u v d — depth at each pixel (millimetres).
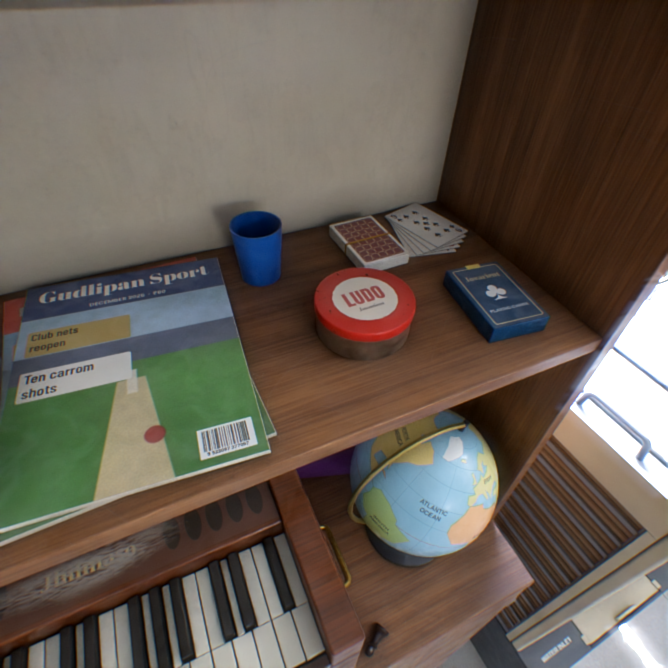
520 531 857
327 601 467
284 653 468
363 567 681
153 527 525
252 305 443
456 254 516
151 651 466
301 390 370
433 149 548
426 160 555
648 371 679
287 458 325
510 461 617
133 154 410
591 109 374
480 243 534
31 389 353
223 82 402
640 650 1271
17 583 481
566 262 439
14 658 452
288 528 520
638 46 329
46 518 285
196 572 520
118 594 479
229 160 451
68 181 403
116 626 481
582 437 633
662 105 325
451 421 570
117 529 290
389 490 531
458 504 517
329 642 443
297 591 509
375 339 374
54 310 418
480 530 549
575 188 408
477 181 523
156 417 338
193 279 457
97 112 377
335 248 518
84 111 373
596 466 627
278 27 392
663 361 694
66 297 431
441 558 693
